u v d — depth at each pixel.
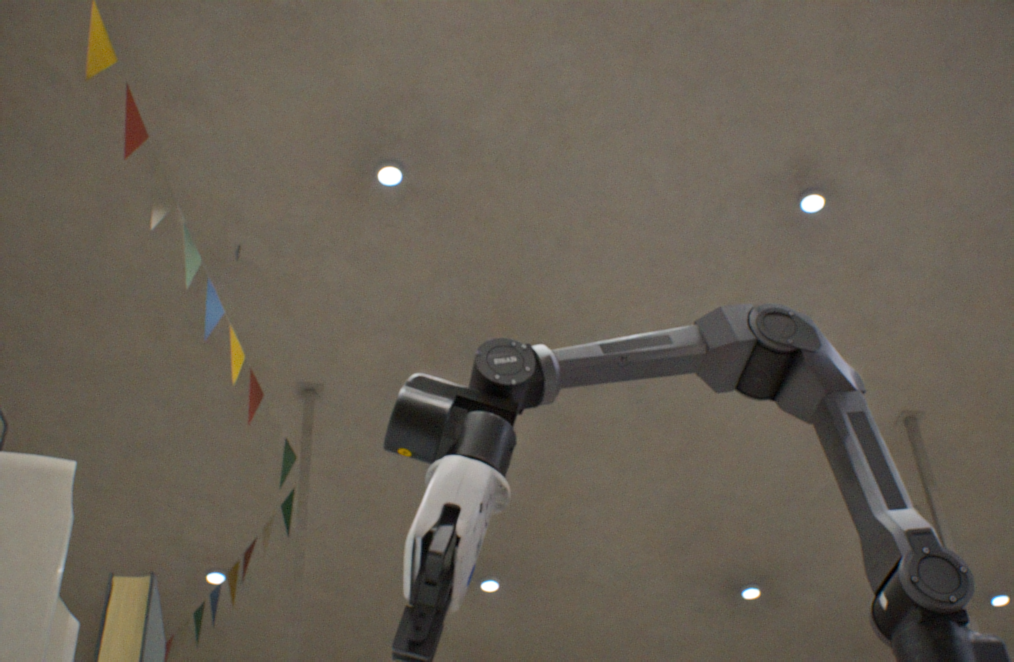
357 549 6.302
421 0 3.998
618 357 1.267
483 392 1.216
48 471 1.161
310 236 4.727
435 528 1.086
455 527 1.095
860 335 5.260
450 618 6.835
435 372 5.329
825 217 4.757
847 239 4.847
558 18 4.066
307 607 6.693
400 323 5.097
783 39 4.159
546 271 4.911
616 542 6.346
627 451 5.789
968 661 1.097
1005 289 5.087
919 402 5.606
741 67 4.236
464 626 6.904
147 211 4.605
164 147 4.391
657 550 6.415
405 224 4.701
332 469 5.803
